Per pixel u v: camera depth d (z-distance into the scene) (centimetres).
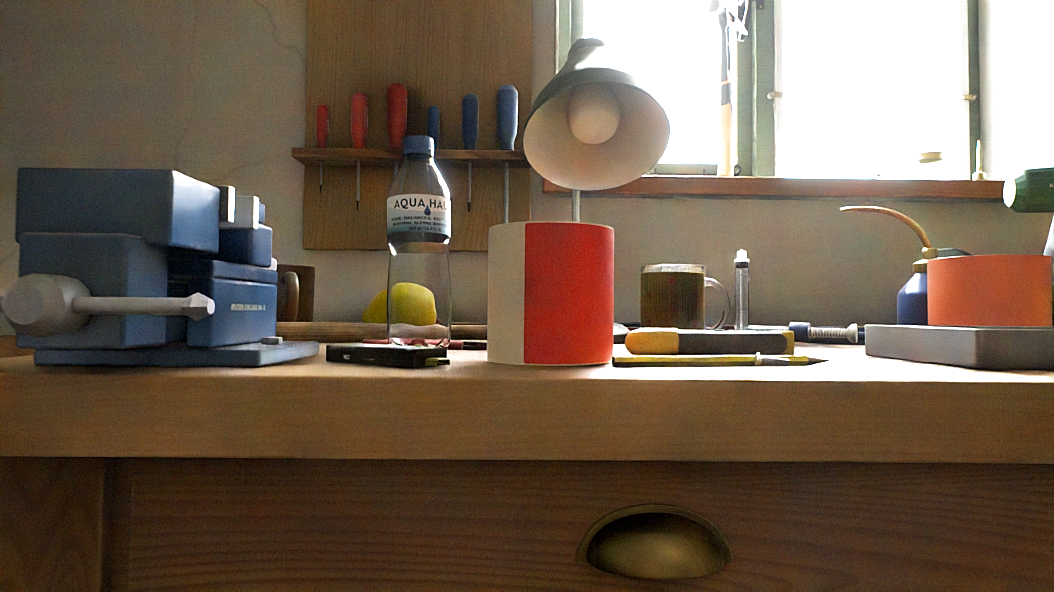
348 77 103.1
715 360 45.3
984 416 37.0
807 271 104.6
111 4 104.7
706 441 36.7
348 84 103.1
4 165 103.5
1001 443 36.9
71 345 33.4
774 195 103.1
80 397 36.3
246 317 46.1
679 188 102.6
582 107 61.4
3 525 39.9
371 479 40.9
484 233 102.5
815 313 104.4
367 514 40.8
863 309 104.5
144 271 35.2
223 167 103.9
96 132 103.9
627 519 40.4
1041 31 112.3
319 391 36.5
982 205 105.4
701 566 38.6
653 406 36.7
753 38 128.5
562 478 41.0
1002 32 121.5
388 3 103.6
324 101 102.9
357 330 69.7
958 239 105.1
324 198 102.4
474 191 102.7
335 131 102.8
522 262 44.5
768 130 126.7
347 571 40.6
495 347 46.0
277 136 104.2
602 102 61.1
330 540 40.7
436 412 36.6
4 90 103.9
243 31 104.8
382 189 102.5
